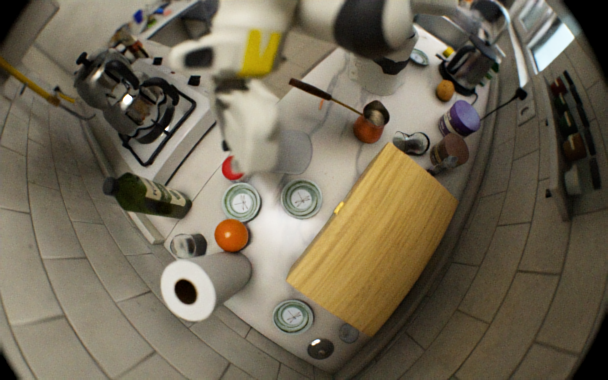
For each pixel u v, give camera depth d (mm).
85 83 209
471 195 433
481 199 407
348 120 533
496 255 262
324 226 439
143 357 167
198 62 158
